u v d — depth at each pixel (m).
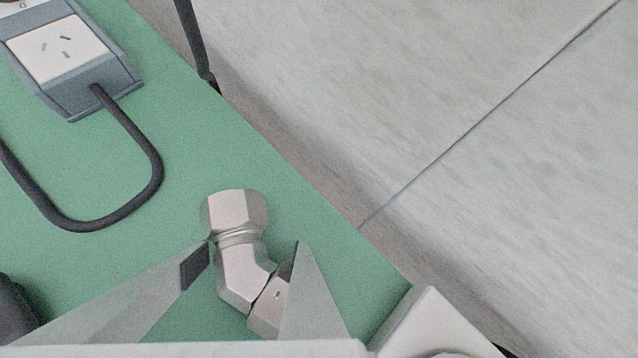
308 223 0.198
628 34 0.066
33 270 0.165
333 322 0.091
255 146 0.216
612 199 0.092
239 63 0.239
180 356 0.051
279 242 0.190
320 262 0.188
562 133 0.090
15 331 0.134
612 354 0.138
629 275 0.105
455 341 0.154
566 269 0.125
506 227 0.135
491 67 0.093
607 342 0.135
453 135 0.122
